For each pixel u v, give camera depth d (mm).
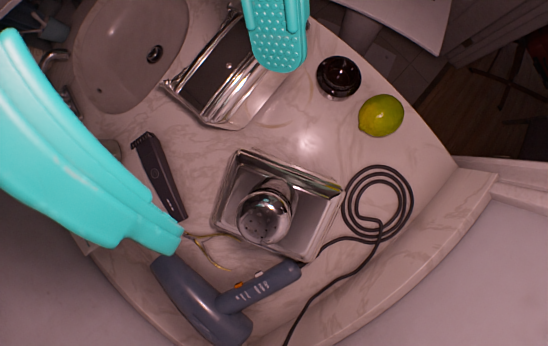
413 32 353
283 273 300
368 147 311
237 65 218
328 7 1092
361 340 213
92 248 230
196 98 225
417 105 1089
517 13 364
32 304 115
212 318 280
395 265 264
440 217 255
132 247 356
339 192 229
